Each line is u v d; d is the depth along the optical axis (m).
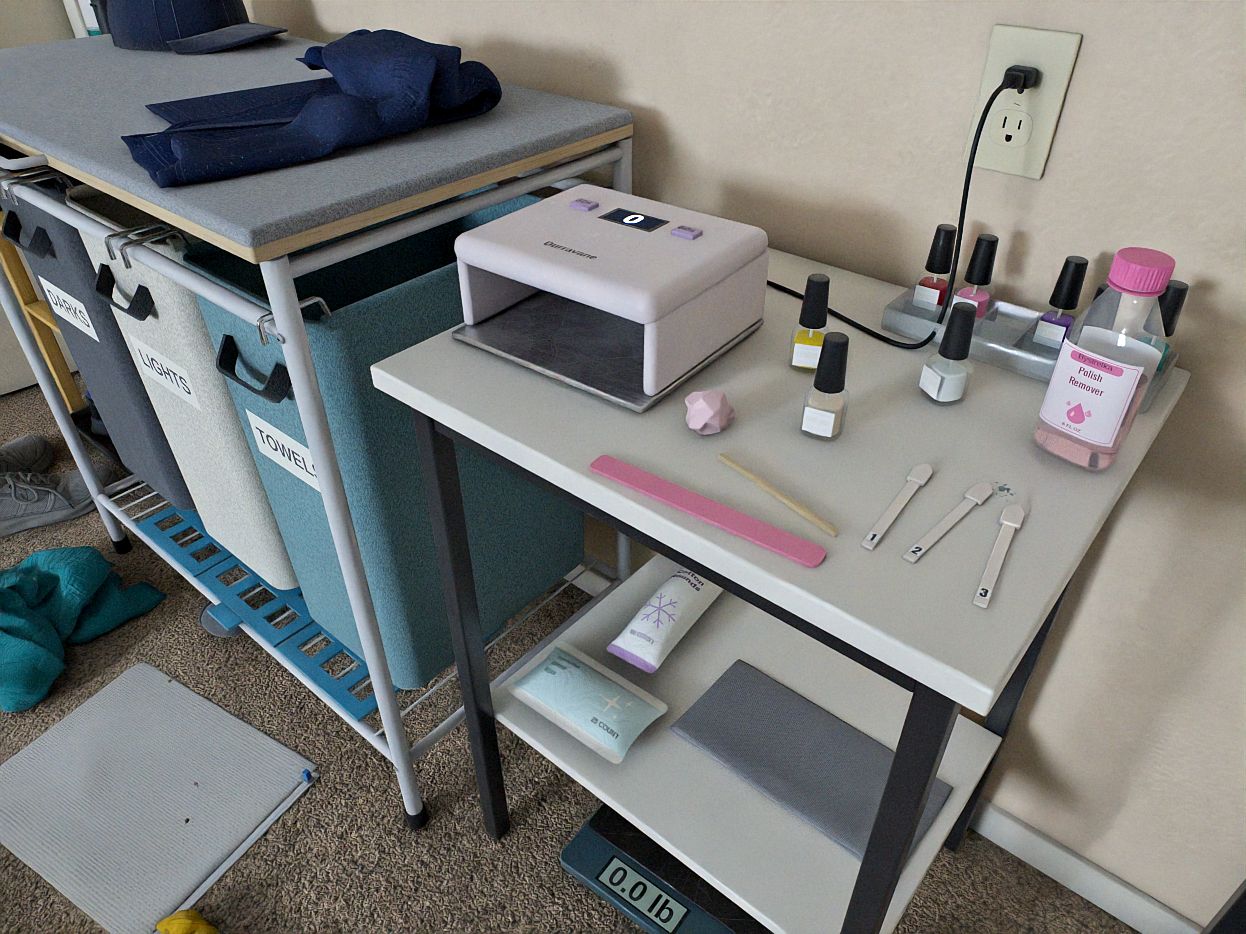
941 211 0.817
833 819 0.901
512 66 1.083
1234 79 0.633
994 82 0.732
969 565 0.534
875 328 0.788
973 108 0.757
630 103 0.992
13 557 1.598
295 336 0.727
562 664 1.035
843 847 0.879
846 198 0.874
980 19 0.722
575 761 0.962
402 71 0.831
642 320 0.634
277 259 0.688
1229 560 0.794
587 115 0.923
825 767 0.953
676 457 0.625
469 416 0.669
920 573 0.528
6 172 1.133
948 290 0.747
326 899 1.088
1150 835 0.994
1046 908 1.080
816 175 0.883
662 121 0.975
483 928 1.060
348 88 0.914
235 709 1.323
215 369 1.023
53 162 0.854
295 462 0.956
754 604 0.586
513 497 1.098
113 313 1.180
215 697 1.341
